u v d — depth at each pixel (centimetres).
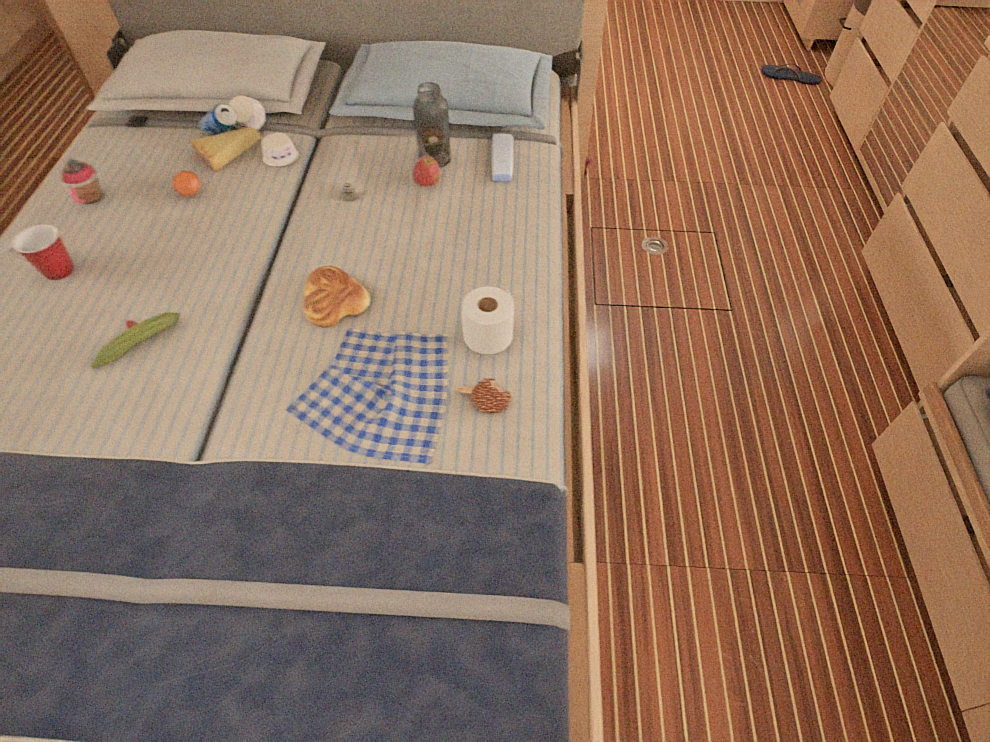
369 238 154.9
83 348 133.4
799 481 179.7
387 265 149.4
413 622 100.2
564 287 158.5
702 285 225.0
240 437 121.2
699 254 234.4
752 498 176.5
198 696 93.8
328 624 100.0
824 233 242.0
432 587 103.5
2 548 106.6
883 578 163.4
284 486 114.0
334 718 92.2
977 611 136.2
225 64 179.1
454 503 112.3
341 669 96.1
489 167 171.6
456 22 200.8
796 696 146.9
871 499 176.6
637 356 205.9
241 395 127.4
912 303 196.3
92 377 129.0
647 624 156.2
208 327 137.4
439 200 163.6
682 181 259.9
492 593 103.1
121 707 93.6
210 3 199.7
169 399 126.3
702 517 173.0
